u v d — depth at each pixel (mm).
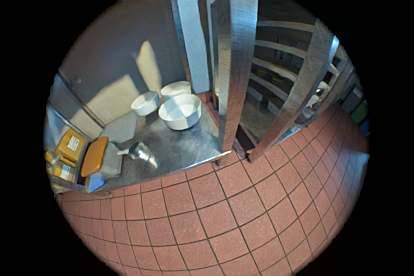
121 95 476
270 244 212
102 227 234
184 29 324
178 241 269
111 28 145
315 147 454
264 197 360
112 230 244
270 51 541
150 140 376
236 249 232
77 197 303
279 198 340
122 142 387
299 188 340
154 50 367
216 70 477
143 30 248
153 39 313
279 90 338
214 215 345
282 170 421
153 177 280
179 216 346
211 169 480
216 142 342
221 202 378
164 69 487
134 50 313
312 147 460
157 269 153
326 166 351
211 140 349
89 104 366
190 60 499
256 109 484
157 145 357
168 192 419
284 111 186
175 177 467
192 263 197
